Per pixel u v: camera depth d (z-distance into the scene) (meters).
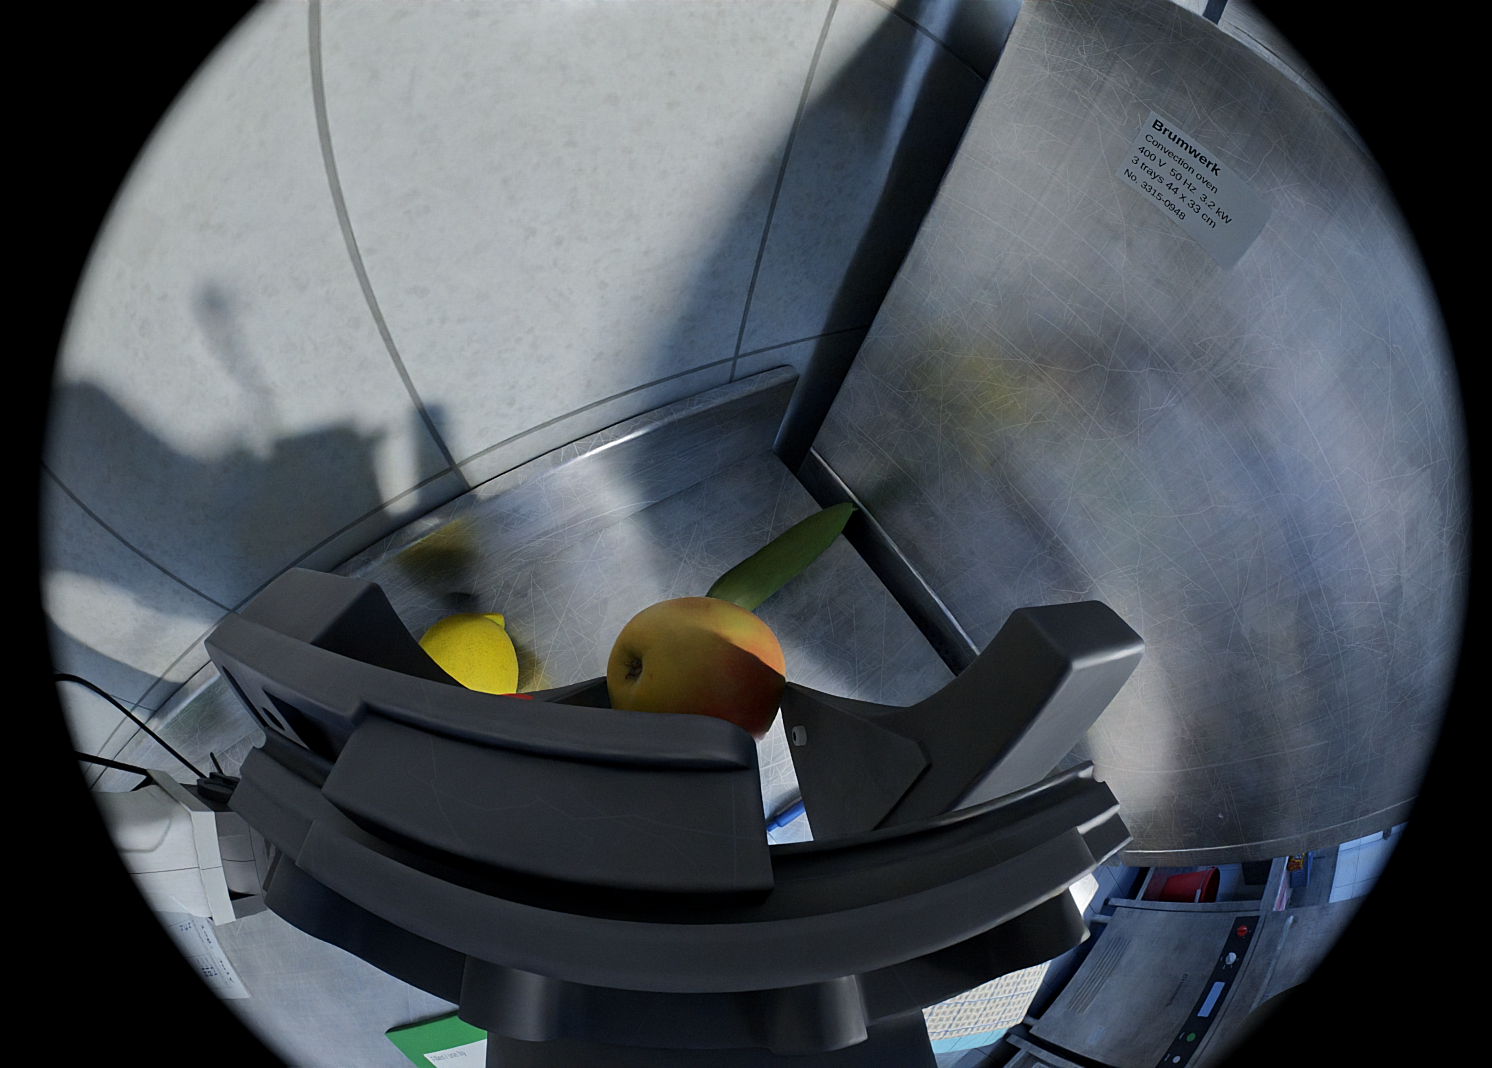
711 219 0.165
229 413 0.060
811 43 0.092
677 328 0.217
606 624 0.278
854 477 0.349
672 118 0.107
